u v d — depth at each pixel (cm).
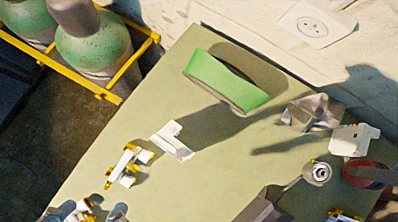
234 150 51.0
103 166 47.1
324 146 54.0
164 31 71.5
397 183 36.8
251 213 45.4
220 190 49.6
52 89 137.1
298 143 53.1
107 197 46.4
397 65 34.8
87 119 138.0
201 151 50.1
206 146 50.3
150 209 47.2
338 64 44.1
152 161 48.5
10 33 101.7
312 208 51.8
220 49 53.3
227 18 49.1
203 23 55.9
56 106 136.3
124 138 48.3
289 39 45.2
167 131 40.2
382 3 26.3
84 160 46.7
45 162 131.5
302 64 51.2
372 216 145.7
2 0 57.3
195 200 48.7
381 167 47.5
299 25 35.5
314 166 48.7
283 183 51.6
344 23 30.7
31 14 59.9
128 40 69.2
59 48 61.9
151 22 69.5
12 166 128.1
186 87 51.3
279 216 42.5
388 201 140.6
